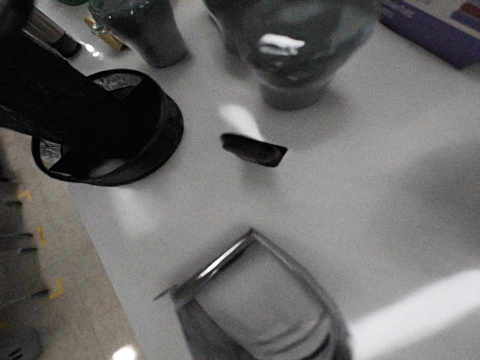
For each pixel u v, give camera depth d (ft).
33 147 0.742
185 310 0.503
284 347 0.481
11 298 4.068
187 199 0.666
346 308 0.471
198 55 0.848
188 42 0.889
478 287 0.422
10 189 5.069
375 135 0.564
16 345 3.366
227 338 0.506
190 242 0.620
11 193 5.014
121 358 3.146
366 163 0.550
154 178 0.727
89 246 3.919
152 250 0.647
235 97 0.733
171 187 0.696
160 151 0.667
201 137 0.723
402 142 0.540
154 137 0.605
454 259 0.444
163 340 0.559
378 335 0.442
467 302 0.420
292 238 0.545
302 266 0.507
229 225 0.603
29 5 0.320
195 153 0.710
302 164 0.596
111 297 3.487
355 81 0.626
